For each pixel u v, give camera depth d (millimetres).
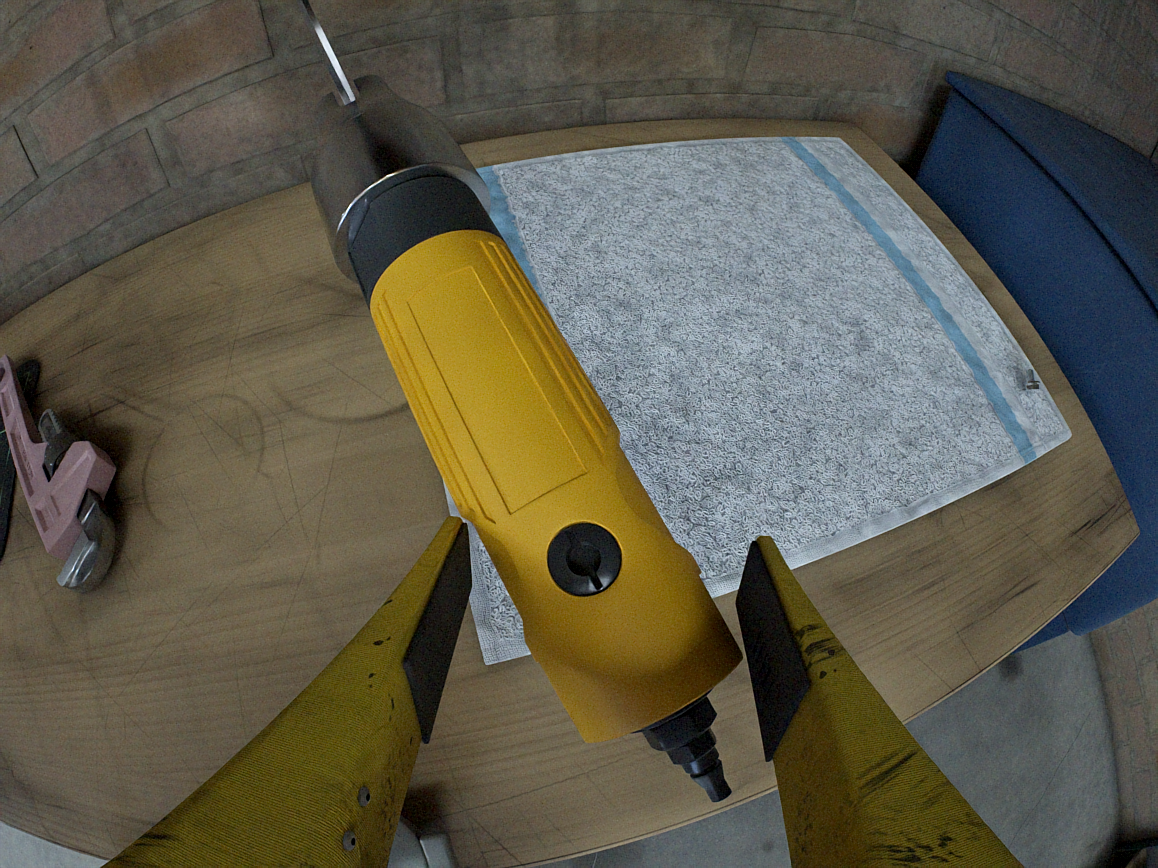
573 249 311
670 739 103
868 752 59
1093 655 886
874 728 62
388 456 249
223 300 301
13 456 218
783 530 229
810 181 362
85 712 173
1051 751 784
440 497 240
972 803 762
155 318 296
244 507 234
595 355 273
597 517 104
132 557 217
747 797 178
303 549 225
